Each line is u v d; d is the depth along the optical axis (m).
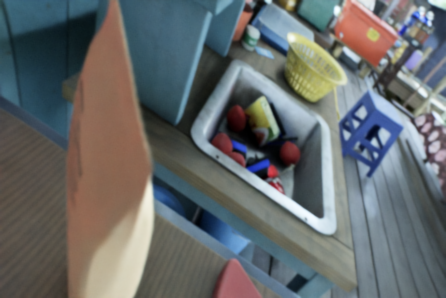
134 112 0.064
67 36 0.605
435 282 1.957
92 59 0.097
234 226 0.506
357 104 2.469
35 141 0.244
